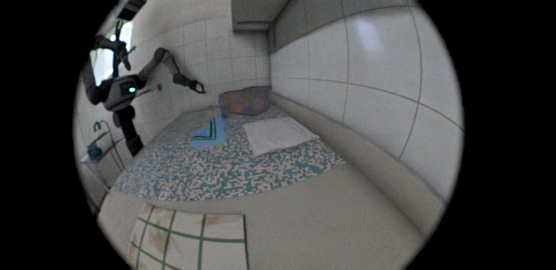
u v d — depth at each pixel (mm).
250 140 286
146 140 611
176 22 385
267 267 62
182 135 353
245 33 557
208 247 76
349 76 186
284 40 414
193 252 64
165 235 69
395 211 72
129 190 106
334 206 123
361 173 164
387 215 75
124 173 141
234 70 640
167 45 433
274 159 231
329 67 233
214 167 212
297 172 194
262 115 488
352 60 165
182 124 462
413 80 63
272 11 347
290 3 273
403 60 68
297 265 61
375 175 134
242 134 339
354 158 185
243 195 156
